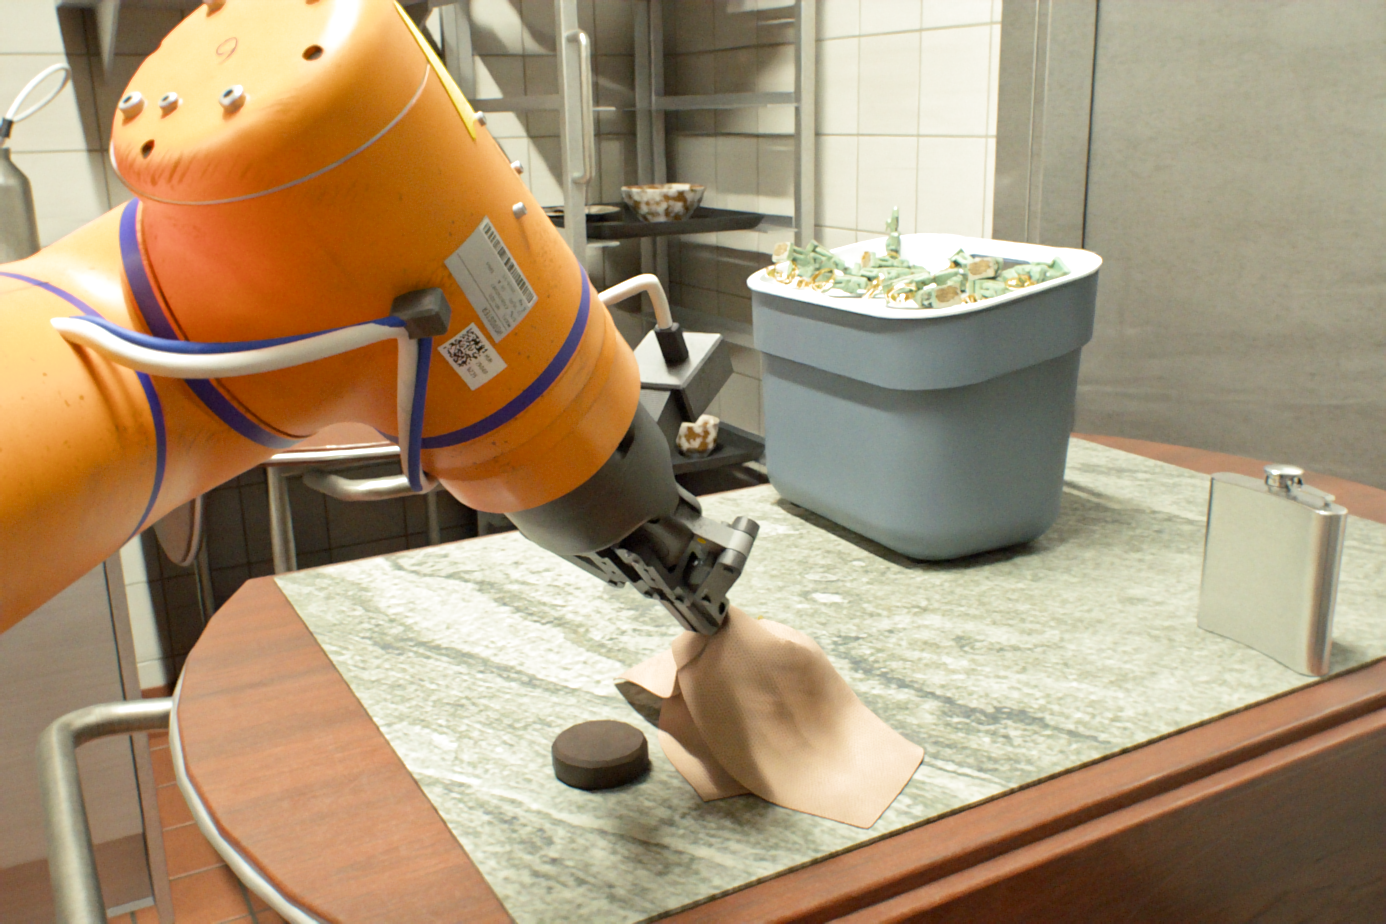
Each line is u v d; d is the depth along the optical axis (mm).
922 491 916
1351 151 1394
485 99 2185
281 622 879
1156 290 1653
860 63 1996
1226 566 804
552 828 613
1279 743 702
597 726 680
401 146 378
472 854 593
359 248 384
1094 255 949
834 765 660
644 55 2461
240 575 2354
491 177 415
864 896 568
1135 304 1687
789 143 2199
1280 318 1501
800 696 659
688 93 2473
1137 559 956
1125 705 726
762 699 648
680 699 730
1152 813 641
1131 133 1651
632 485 521
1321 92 1414
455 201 398
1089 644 808
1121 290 1704
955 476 909
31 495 323
